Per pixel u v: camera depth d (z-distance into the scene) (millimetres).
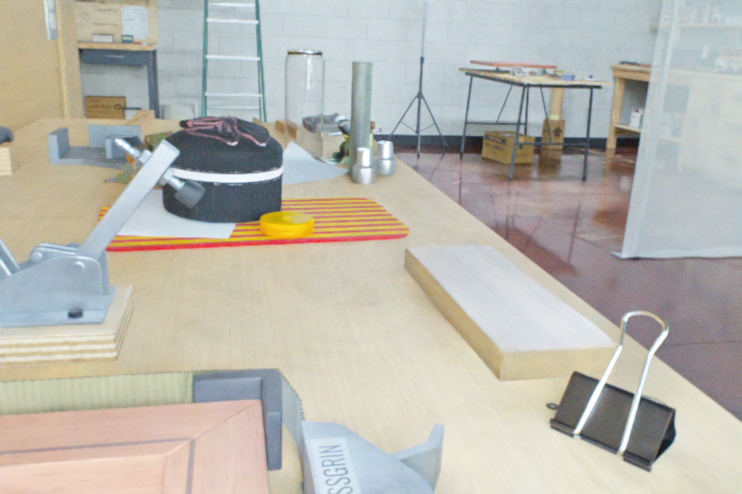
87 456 278
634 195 5204
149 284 516
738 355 2566
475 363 415
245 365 400
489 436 340
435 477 287
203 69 5532
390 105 6975
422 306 498
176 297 494
